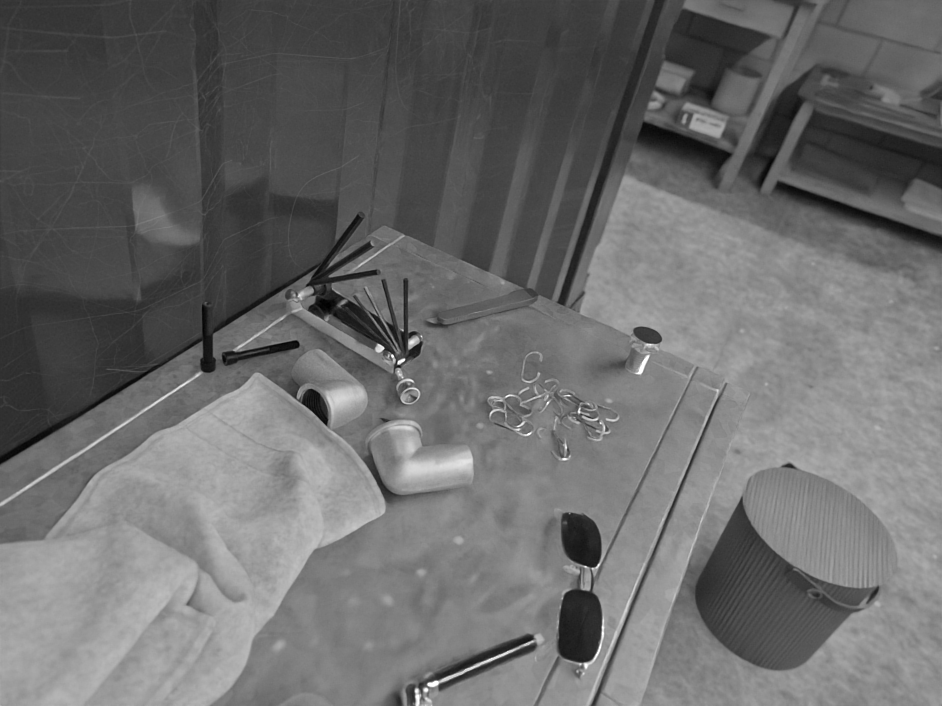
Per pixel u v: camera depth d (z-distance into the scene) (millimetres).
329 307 753
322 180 845
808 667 1829
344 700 463
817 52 4076
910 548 2201
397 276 822
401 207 1107
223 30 667
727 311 3012
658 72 2088
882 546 1694
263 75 733
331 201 868
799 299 3196
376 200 1036
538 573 560
